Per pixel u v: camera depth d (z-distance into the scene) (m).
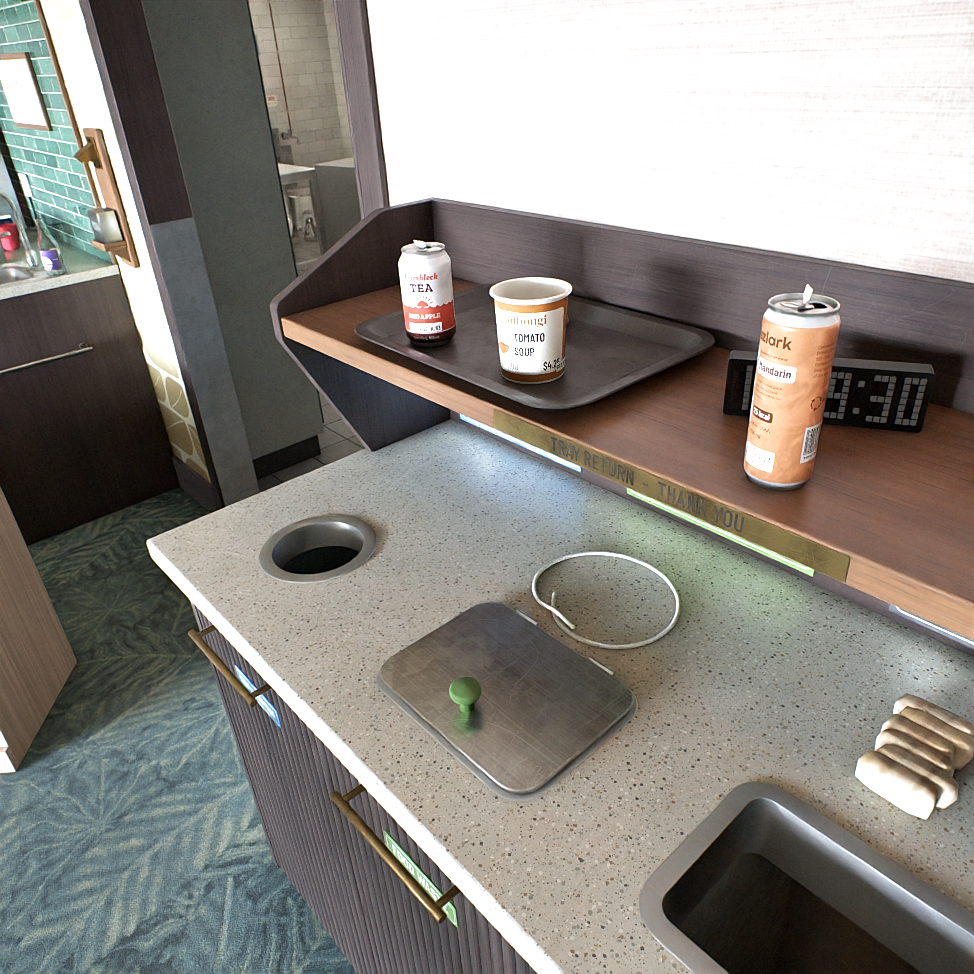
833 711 0.804
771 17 0.785
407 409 1.384
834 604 0.949
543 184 1.098
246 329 2.902
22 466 2.726
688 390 0.847
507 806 0.726
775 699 0.822
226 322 2.839
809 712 0.804
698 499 0.668
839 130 0.777
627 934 0.618
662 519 1.132
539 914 0.635
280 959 1.502
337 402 1.276
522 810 0.721
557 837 0.695
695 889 0.695
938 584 0.540
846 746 0.764
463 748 0.776
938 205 0.736
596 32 0.942
